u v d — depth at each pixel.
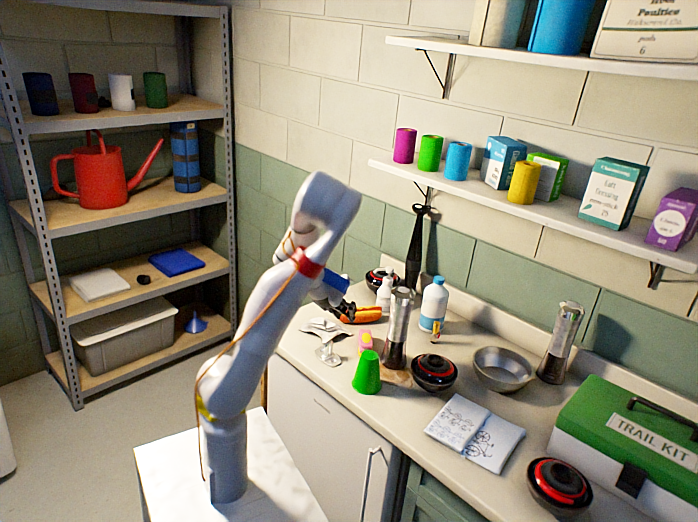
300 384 1.581
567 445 1.213
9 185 2.277
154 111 2.232
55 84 2.260
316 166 2.159
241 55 2.322
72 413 2.465
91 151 2.320
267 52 2.188
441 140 1.510
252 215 2.621
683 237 1.117
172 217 2.897
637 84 1.250
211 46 2.470
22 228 2.375
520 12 1.296
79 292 2.431
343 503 1.587
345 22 1.840
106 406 2.517
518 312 1.654
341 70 1.911
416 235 1.771
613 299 1.425
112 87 2.147
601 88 1.305
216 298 3.171
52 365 2.609
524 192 1.320
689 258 1.100
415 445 1.251
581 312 1.396
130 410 2.504
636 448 1.129
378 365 1.386
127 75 2.144
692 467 1.102
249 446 1.241
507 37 1.308
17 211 2.208
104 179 2.246
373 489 1.450
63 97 2.298
